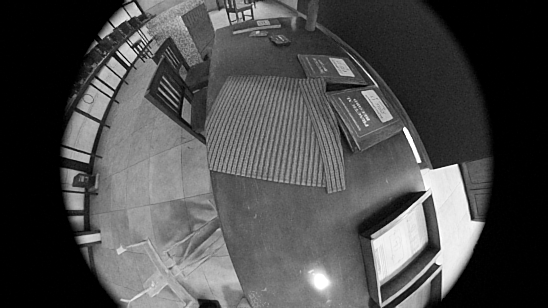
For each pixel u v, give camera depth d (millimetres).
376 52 448
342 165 320
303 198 309
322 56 459
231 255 266
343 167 319
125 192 1004
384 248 246
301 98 391
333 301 214
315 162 331
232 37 565
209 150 343
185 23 817
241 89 408
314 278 243
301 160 333
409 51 285
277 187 318
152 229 899
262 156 338
